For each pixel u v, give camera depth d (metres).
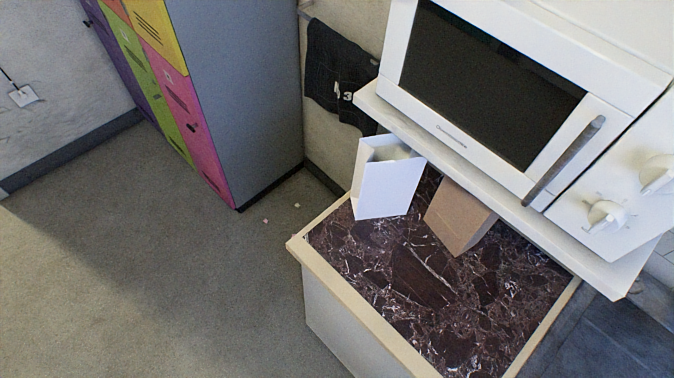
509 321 0.899
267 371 1.644
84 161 2.158
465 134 0.617
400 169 0.843
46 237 1.915
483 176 0.651
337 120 1.652
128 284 1.811
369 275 0.943
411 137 0.689
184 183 2.111
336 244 0.982
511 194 0.634
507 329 0.889
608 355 1.024
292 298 1.810
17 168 1.980
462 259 0.975
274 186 2.098
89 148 2.195
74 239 1.916
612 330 1.028
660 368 0.983
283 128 1.800
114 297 1.778
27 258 1.856
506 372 0.842
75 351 1.653
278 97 1.626
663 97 0.390
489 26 0.480
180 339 1.696
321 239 0.987
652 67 0.402
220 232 1.969
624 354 1.027
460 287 0.937
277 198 2.086
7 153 1.897
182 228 1.971
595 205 0.507
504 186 0.621
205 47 1.206
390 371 1.090
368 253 0.973
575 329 1.056
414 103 0.660
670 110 0.391
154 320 1.732
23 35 1.635
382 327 0.881
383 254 0.973
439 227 0.975
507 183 0.612
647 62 0.409
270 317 1.761
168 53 1.198
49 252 1.876
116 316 1.734
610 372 1.002
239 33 1.266
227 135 1.548
